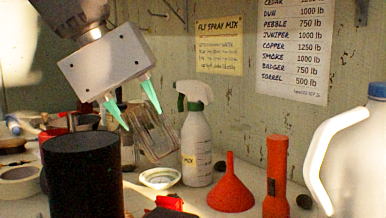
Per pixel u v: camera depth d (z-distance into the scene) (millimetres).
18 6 1451
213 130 1030
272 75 803
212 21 958
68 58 575
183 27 1077
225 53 931
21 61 1492
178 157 976
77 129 1160
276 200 613
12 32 1455
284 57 767
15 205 729
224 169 862
